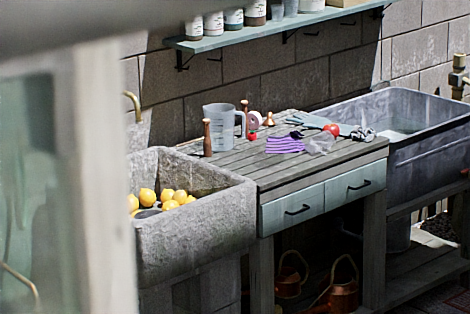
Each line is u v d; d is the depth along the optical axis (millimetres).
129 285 957
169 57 4147
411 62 5119
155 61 4107
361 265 4795
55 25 670
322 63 4718
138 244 3506
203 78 4285
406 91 4906
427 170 4485
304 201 3981
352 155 4093
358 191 4172
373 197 4265
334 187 4074
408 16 5021
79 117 881
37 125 790
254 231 3837
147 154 4094
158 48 4101
